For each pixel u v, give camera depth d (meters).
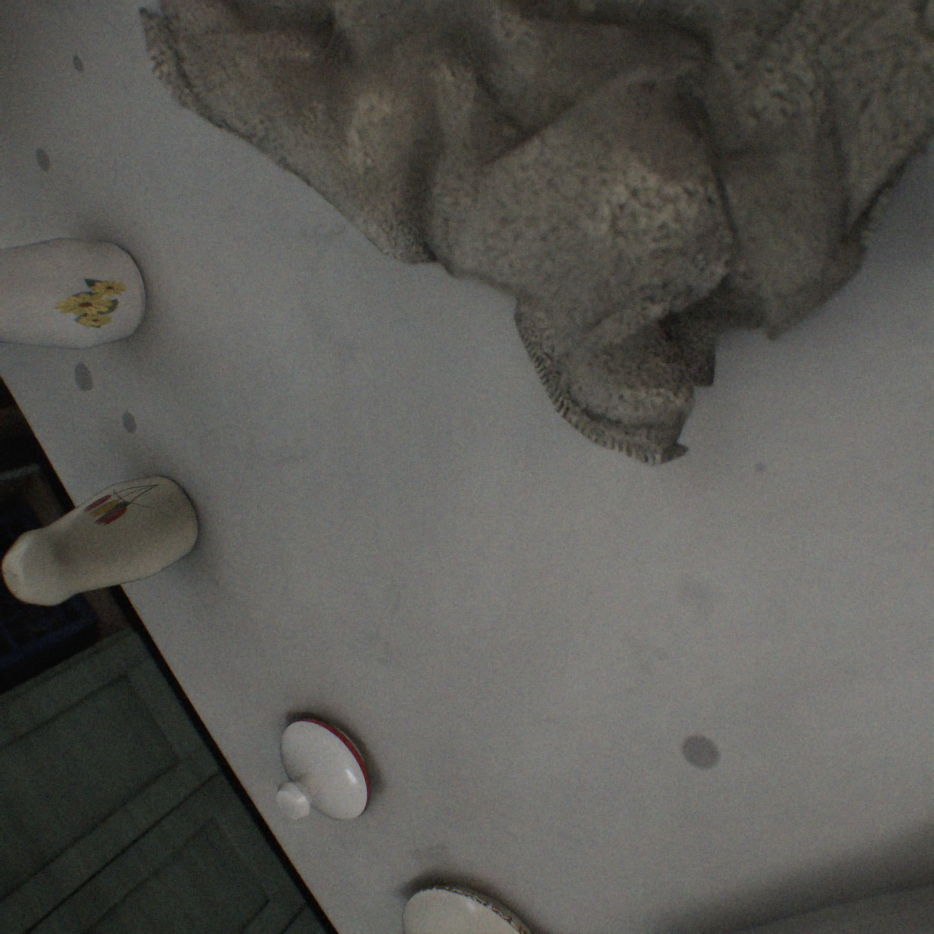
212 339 0.275
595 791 0.254
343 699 0.305
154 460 0.316
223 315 0.268
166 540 0.296
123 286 0.272
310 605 0.296
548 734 0.256
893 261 0.161
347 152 0.165
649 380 0.167
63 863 1.258
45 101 0.278
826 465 0.183
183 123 0.248
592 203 0.144
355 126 0.163
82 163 0.280
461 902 0.293
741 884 0.236
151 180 0.264
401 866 0.323
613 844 0.258
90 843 1.300
